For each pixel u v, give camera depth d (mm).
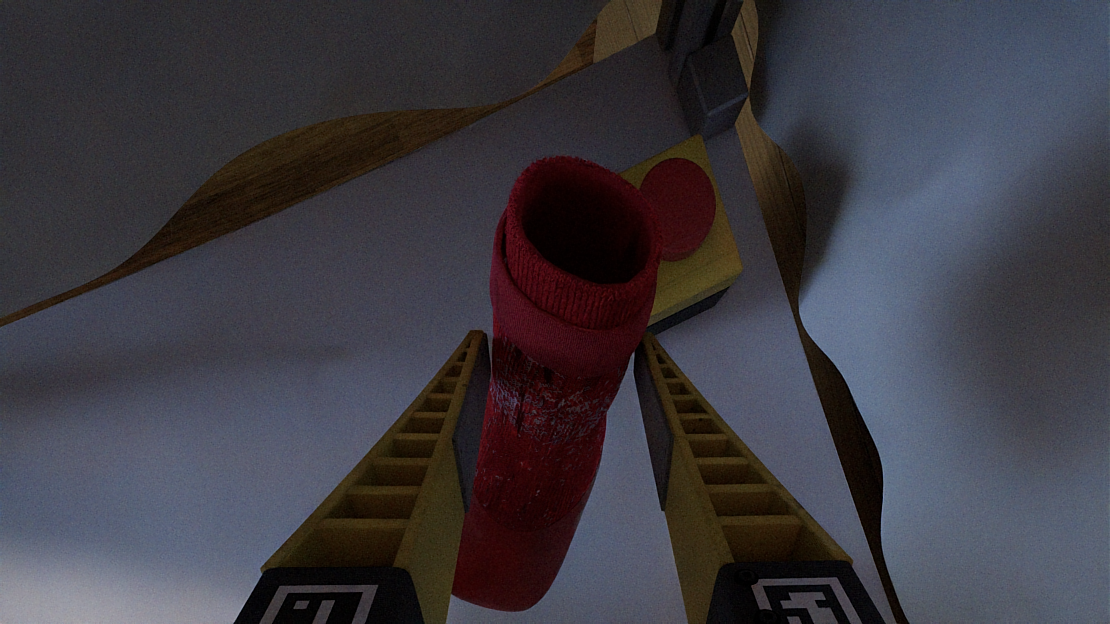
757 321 380
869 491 587
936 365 315
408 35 292
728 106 334
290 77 305
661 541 400
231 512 371
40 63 246
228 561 376
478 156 349
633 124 354
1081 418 260
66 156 279
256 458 366
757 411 391
